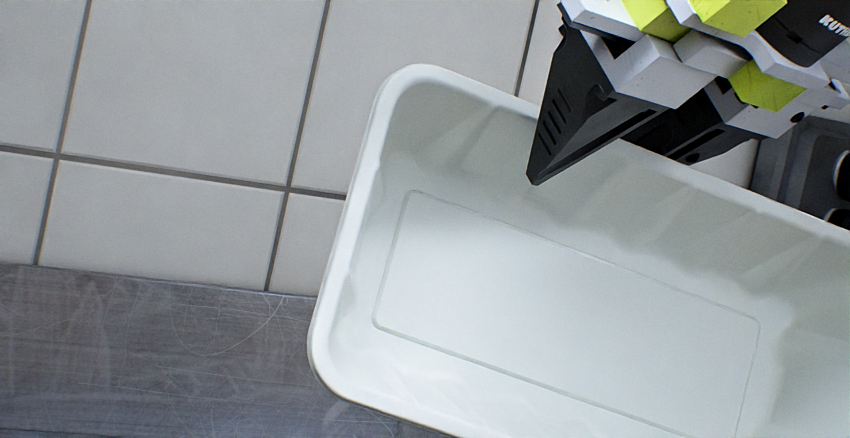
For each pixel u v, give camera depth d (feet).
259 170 4.440
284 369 4.544
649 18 2.616
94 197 4.245
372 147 2.750
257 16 4.368
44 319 4.214
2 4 4.061
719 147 2.958
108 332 4.297
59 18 4.131
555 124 2.785
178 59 4.288
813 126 5.138
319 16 4.448
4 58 4.085
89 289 4.255
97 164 4.235
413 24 4.579
